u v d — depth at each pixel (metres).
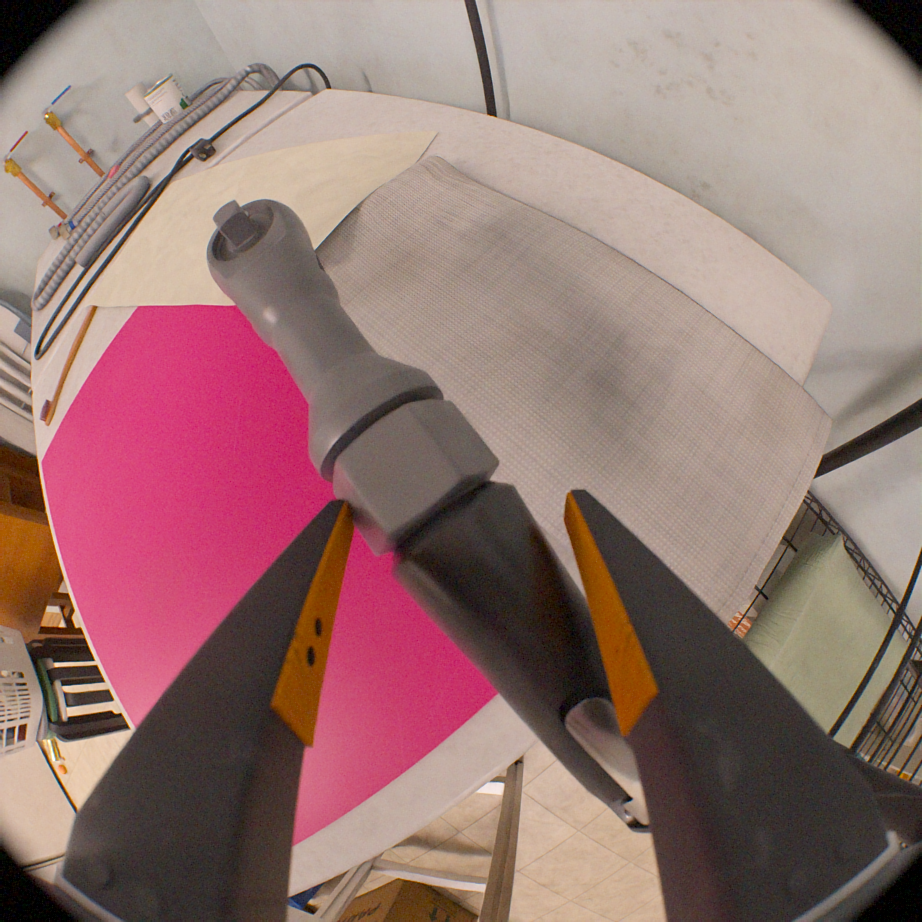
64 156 0.412
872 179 0.142
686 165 0.295
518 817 0.575
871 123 0.104
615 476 0.169
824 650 0.388
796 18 0.076
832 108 0.124
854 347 0.282
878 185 0.141
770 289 0.190
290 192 0.277
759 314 0.188
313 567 0.078
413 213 0.227
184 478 0.215
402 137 0.276
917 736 0.326
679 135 0.269
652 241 0.210
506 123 0.264
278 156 0.306
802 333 0.180
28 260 0.504
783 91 0.147
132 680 0.186
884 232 0.167
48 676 0.620
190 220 0.301
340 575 0.089
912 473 0.286
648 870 0.671
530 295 0.201
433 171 0.229
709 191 0.301
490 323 0.200
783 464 0.155
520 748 0.153
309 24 0.365
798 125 0.164
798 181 0.210
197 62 0.499
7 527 0.580
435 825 0.822
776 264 0.194
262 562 0.192
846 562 0.388
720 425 0.168
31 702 0.481
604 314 0.191
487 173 0.246
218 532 0.201
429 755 0.157
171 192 0.347
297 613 0.067
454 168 0.234
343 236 0.221
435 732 0.159
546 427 0.179
